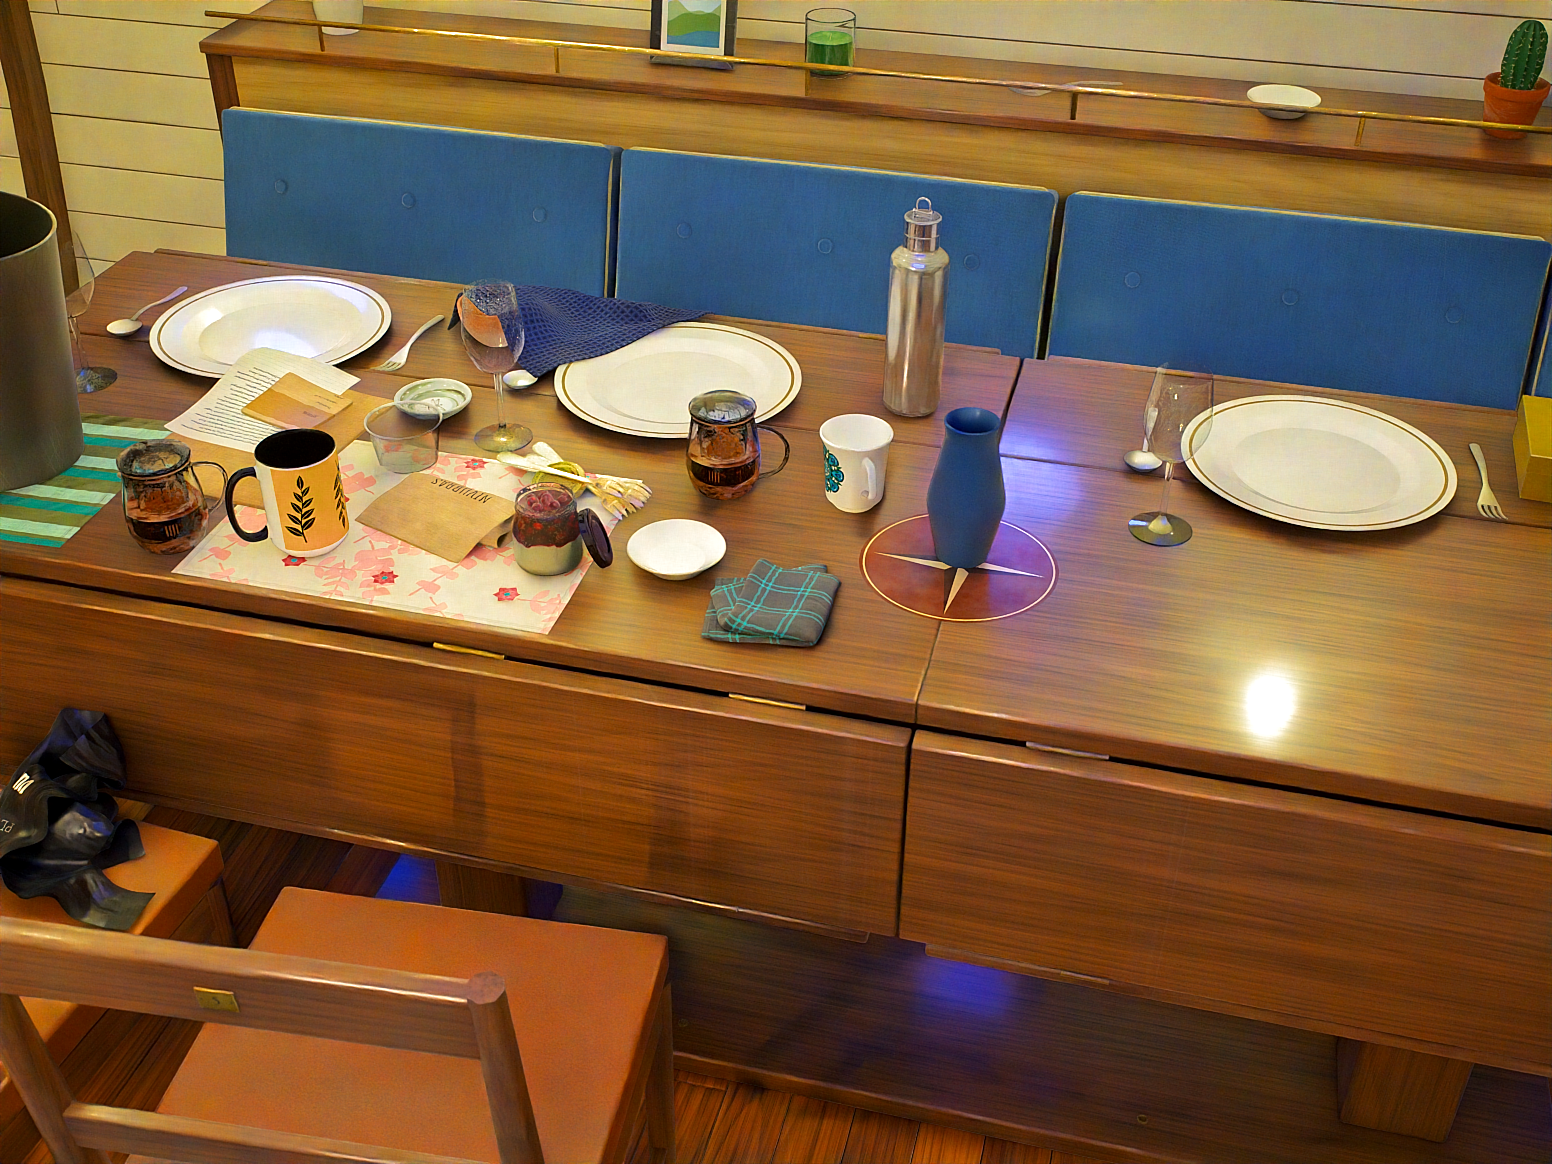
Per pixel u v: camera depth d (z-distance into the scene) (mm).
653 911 2395
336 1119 1571
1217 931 1686
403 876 2450
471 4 2935
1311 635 1757
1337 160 2457
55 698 1939
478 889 2269
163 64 3149
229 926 1923
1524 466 1986
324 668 1801
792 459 2047
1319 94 2616
